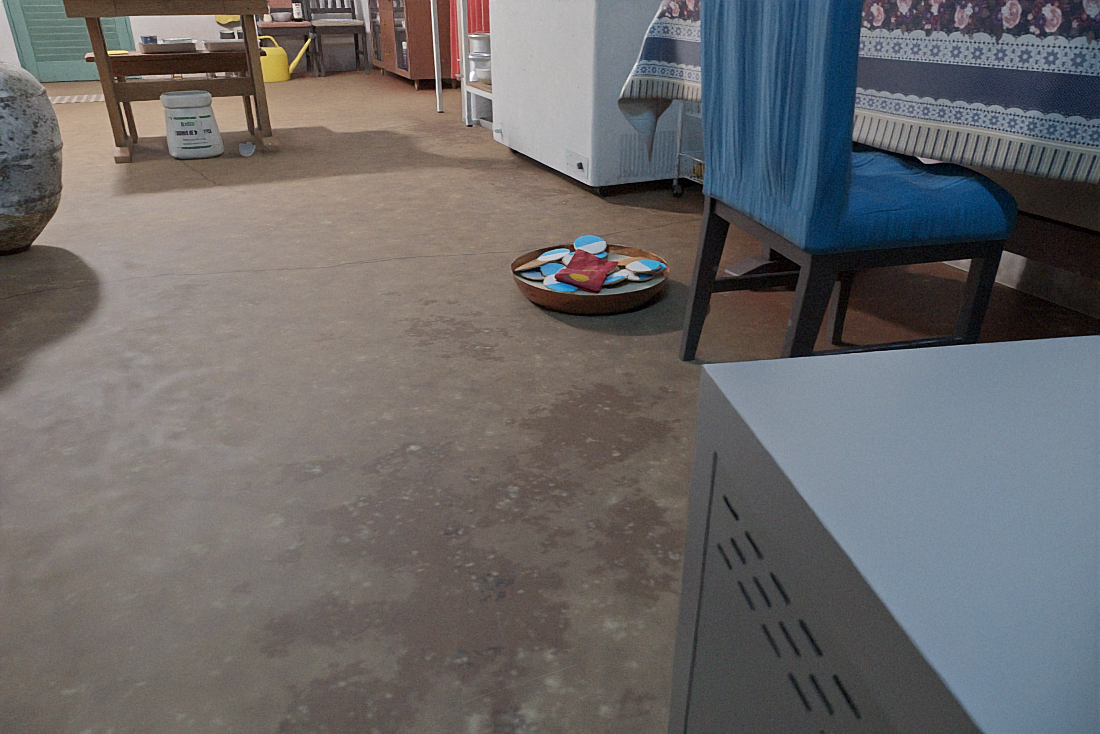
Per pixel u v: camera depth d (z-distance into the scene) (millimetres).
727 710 632
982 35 1334
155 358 1887
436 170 3726
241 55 4333
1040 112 1269
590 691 1010
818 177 1281
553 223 2927
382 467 1470
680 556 1245
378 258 2560
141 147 4215
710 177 1675
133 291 2289
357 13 7529
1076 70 1206
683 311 2158
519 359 1886
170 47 4223
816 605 461
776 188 1412
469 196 3285
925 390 588
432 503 1370
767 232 1507
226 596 1163
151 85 3971
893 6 1481
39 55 6657
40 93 2437
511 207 3130
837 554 431
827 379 604
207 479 1434
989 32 1321
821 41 1196
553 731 956
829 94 1212
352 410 1663
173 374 1812
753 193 1506
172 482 1425
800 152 1328
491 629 1105
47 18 6592
